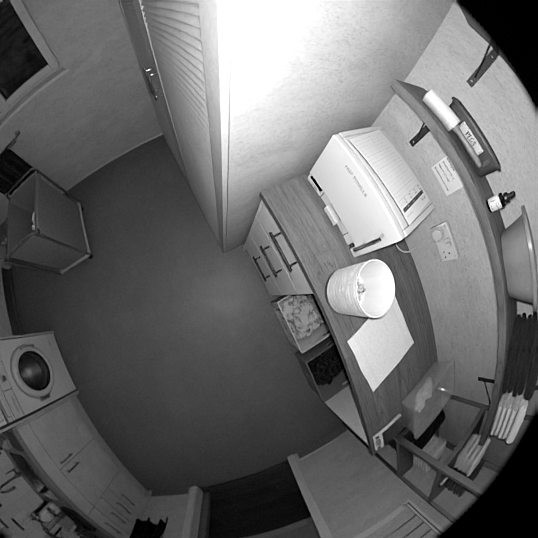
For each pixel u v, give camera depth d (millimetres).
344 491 545
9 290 1477
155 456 1227
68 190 1633
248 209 898
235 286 1524
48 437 702
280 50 201
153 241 1598
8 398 592
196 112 461
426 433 364
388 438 454
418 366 540
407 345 562
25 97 594
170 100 652
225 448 1256
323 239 655
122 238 1609
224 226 973
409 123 375
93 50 605
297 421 1294
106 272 1557
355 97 360
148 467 1190
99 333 1461
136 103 1224
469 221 296
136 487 1038
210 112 360
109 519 448
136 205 1663
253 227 1053
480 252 272
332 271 634
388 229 409
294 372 1387
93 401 1333
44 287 1537
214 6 112
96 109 1067
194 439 1279
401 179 405
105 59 721
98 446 1082
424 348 554
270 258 1021
